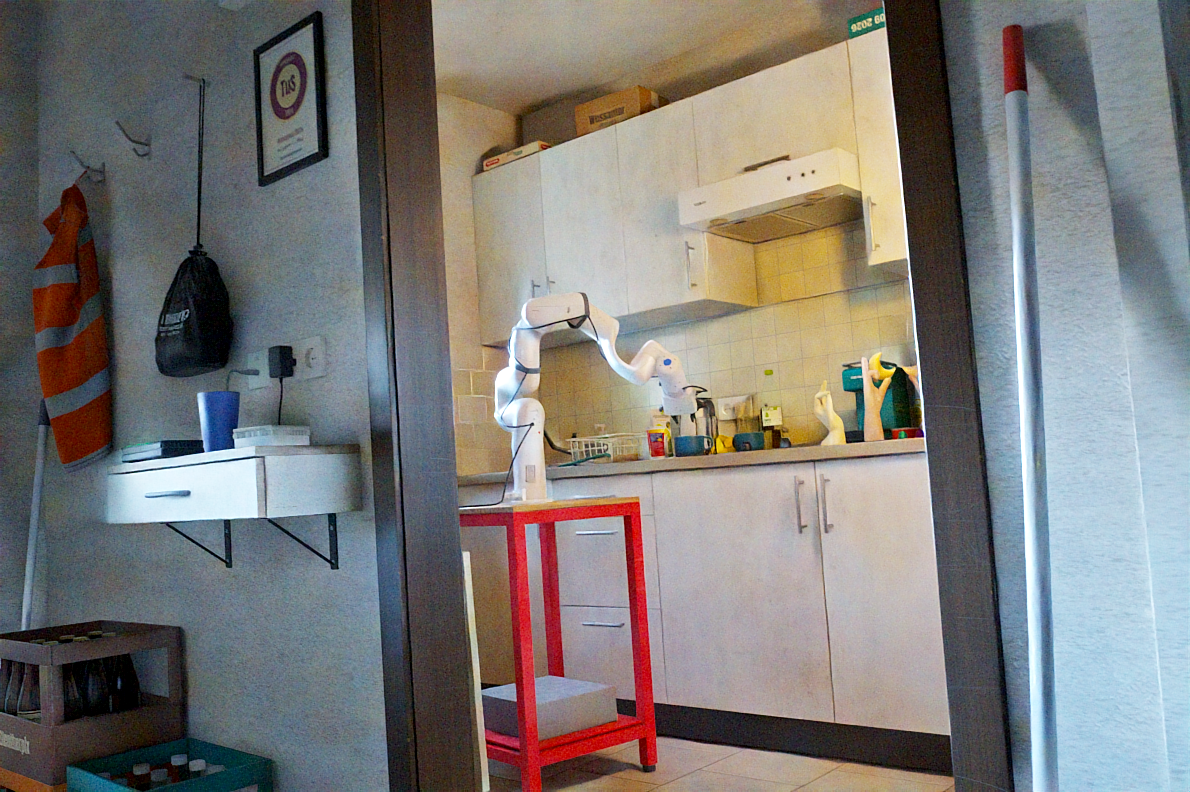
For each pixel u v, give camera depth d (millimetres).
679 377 3016
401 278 1890
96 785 2009
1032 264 1063
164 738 2299
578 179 3933
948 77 1187
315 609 2019
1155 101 1026
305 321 2057
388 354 1855
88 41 2795
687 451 3347
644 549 3373
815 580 2955
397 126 1919
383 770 1869
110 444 2609
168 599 2426
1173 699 1007
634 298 3741
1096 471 1074
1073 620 1087
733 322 3839
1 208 2926
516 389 3087
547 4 3542
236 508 1801
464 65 4009
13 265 2936
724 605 3161
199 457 1892
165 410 2449
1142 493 1030
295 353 2059
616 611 3447
